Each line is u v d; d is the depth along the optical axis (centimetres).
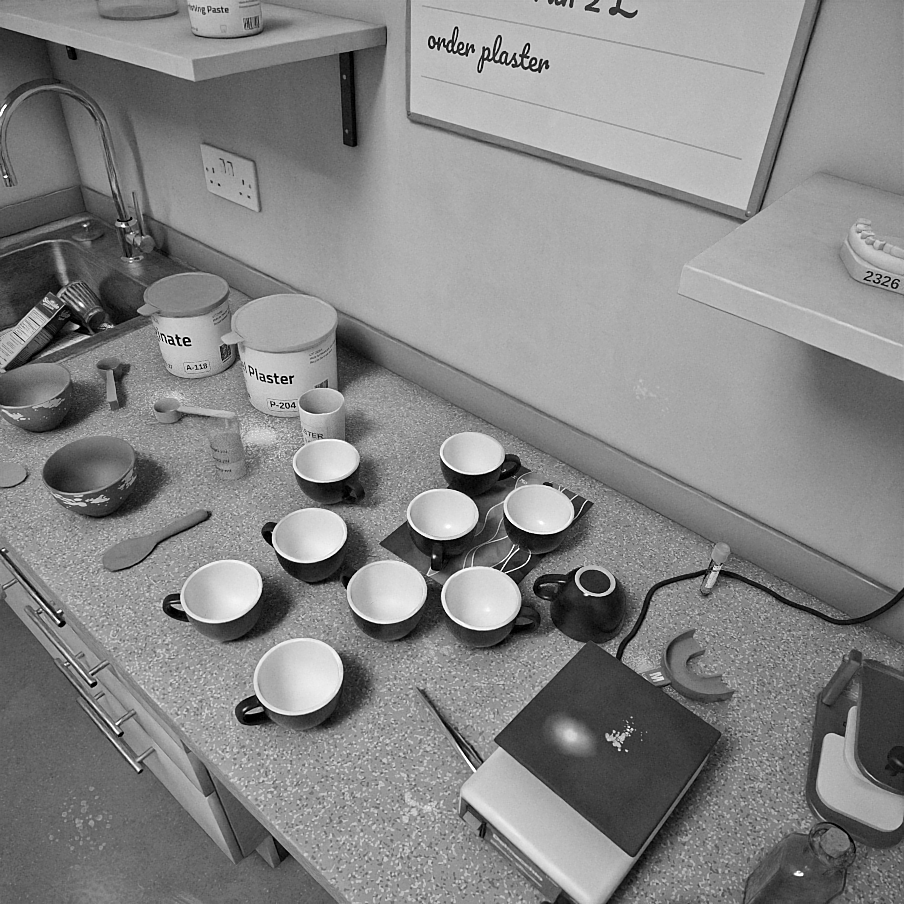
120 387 111.9
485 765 62.1
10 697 167.5
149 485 95.5
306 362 102.4
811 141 63.1
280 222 119.7
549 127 78.2
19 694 168.2
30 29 87.6
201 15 76.3
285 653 71.5
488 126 83.2
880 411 70.8
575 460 100.6
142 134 134.4
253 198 120.0
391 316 113.0
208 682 73.7
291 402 105.9
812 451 77.8
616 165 75.3
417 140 92.4
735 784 67.6
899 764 58.5
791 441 78.9
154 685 73.1
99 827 146.2
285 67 101.3
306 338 100.9
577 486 98.8
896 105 57.5
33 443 100.9
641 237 78.8
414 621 75.3
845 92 59.5
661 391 87.0
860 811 64.4
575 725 62.6
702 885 60.6
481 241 93.8
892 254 45.1
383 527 91.5
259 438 103.7
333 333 105.1
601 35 69.5
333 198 108.3
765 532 85.6
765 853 62.7
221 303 109.3
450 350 107.9
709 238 73.8
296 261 122.1
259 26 79.5
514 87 78.5
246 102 110.5
